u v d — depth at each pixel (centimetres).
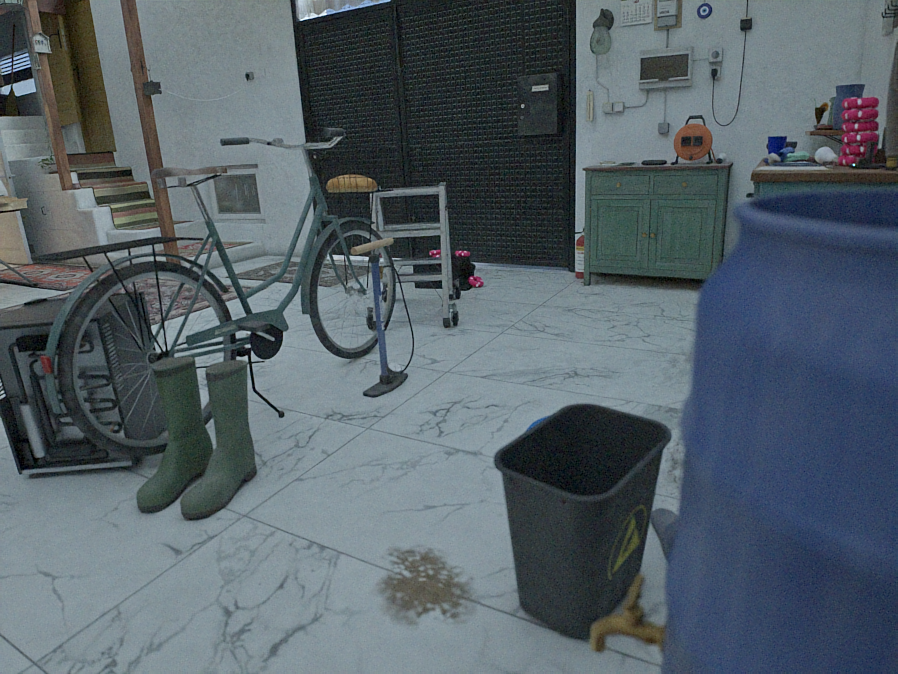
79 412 169.4
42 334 180.5
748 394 44.2
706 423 50.5
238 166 593.6
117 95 647.5
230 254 563.9
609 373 252.8
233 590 137.3
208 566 146.0
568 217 434.7
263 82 537.4
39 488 185.0
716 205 347.9
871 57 281.7
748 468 45.2
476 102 444.9
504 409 224.7
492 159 452.3
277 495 175.9
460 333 317.6
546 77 400.7
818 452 39.4
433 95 460.2
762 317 43.1
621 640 117.4
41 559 150.4
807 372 39.1
